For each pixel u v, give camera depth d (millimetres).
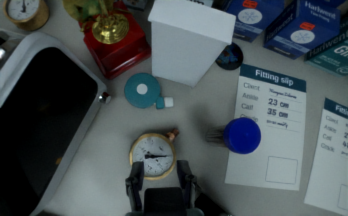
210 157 289
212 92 307
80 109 227
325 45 290
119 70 282
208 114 300
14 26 291
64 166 252
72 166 265
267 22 267
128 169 273
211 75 312
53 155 210
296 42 287
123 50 249
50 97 168
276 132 306
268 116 309
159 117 291
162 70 262
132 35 245
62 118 199
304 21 240
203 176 283
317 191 296
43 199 231
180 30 157
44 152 191
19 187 173
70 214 252
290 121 312
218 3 336
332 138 316
